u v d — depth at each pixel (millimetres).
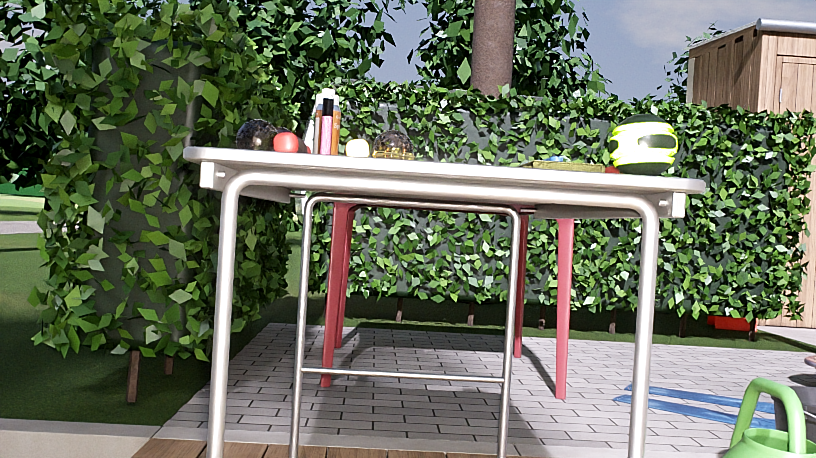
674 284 4815
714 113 4768
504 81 6295
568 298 2928
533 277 4739
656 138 1028
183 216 2407
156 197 2398
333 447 2138
